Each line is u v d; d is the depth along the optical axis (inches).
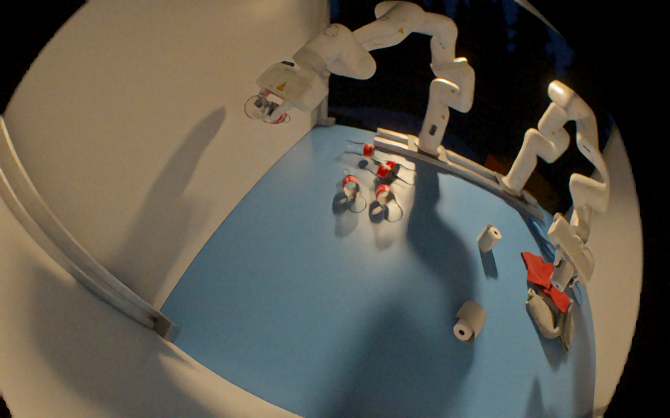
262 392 12.18
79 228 7.03
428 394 11.46
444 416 10.24
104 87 4.93
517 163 21.12
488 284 16.20
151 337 10.20
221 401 6.74
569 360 8.88
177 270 16.58
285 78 12.95
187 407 4.22
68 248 5.77
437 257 18.18
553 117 9.73
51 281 3.36
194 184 15.47
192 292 16.43
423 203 22.63
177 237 15.57
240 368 13.09
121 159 8.45
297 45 18.82
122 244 10.50
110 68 4.48
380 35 11.63
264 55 15.23
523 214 22.91
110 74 4.75
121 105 6.66
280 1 11.30
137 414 2.26
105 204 8.45
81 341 2.78
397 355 13.41
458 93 17.78
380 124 118.31
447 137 114.38
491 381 10.98
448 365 12.49
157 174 11.61
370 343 14.06
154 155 10.72
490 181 25.35
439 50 13.78
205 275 17.39
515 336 12.74
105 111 5.89
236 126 17.29
